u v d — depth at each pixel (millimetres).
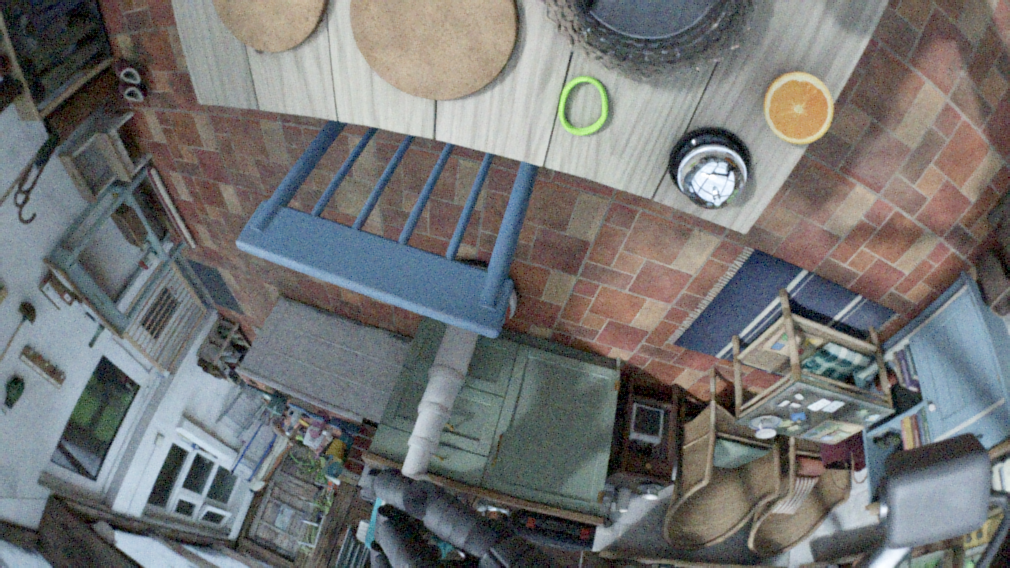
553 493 1737
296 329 2573
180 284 2821
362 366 2501
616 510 2154
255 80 483
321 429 2331
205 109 1492
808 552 1831
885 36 636
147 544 2253
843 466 1632
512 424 1907
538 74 407
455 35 380
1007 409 642
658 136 425
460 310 517
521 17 360
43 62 872
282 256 512
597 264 1693
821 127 307
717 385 2173
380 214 1793
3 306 1170
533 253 1742
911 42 600
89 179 1613
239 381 3573
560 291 1891
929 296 1188
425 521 130
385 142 1467
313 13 381
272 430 4611
